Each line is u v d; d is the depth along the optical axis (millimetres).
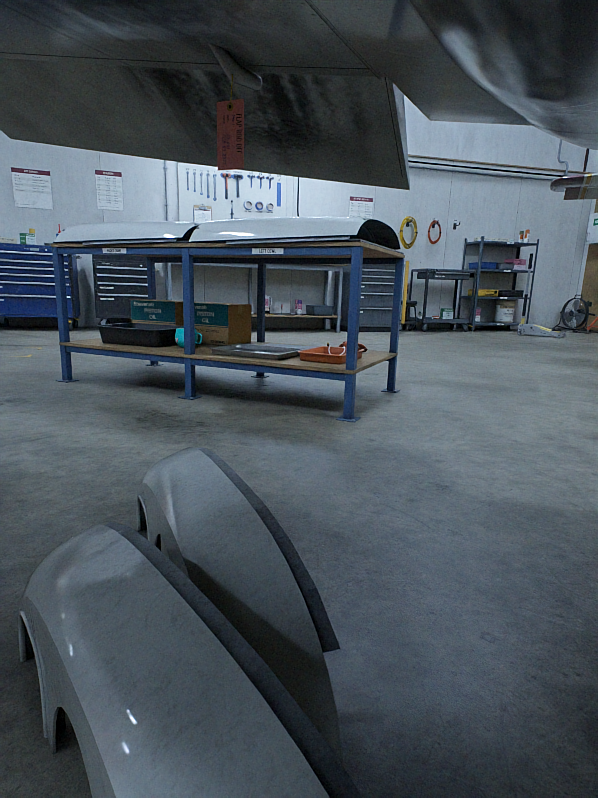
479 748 668
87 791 600
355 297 2168
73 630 560
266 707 433
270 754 401
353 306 2178
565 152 8380
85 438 1911
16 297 5713
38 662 662
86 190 6228
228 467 980
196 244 2446
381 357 2691
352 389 2250
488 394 2961
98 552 685
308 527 1249
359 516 1318
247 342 3191
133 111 1330
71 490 1434
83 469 1596
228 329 2993
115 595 587
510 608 958
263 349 2820
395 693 749
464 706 732
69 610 591
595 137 1261
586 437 2123
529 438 2082
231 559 711
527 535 1247
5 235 6084
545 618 934
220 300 6970
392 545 1174
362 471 1644
